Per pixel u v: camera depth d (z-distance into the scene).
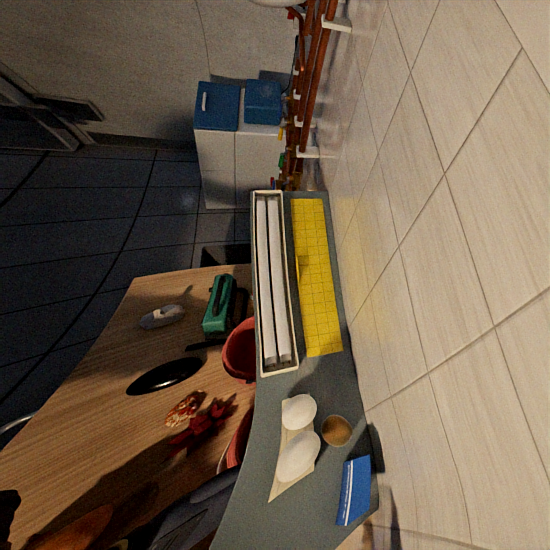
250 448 0.651
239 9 1.643
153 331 1.010
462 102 0.424
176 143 2.103
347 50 0.896
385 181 0.644
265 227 0.878
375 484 0.698
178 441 0.929
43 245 1.733
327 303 0.872
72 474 0.903
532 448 0.314
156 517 0.693
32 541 0.850
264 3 1.169
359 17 0.812
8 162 1.885
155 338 1.004
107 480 0.904
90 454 0.913
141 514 0.896
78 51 1.678
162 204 1.933
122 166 1.980
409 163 0.555
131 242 1.796
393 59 0.617
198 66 1.788
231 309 0.990
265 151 1.850
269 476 0.645
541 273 0.309
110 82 1.777
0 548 0.698
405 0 0.577
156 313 0.984
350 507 0.595
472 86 0.405
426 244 0.500
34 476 0.899
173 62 1.744
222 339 1.039
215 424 0.947
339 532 0.652
